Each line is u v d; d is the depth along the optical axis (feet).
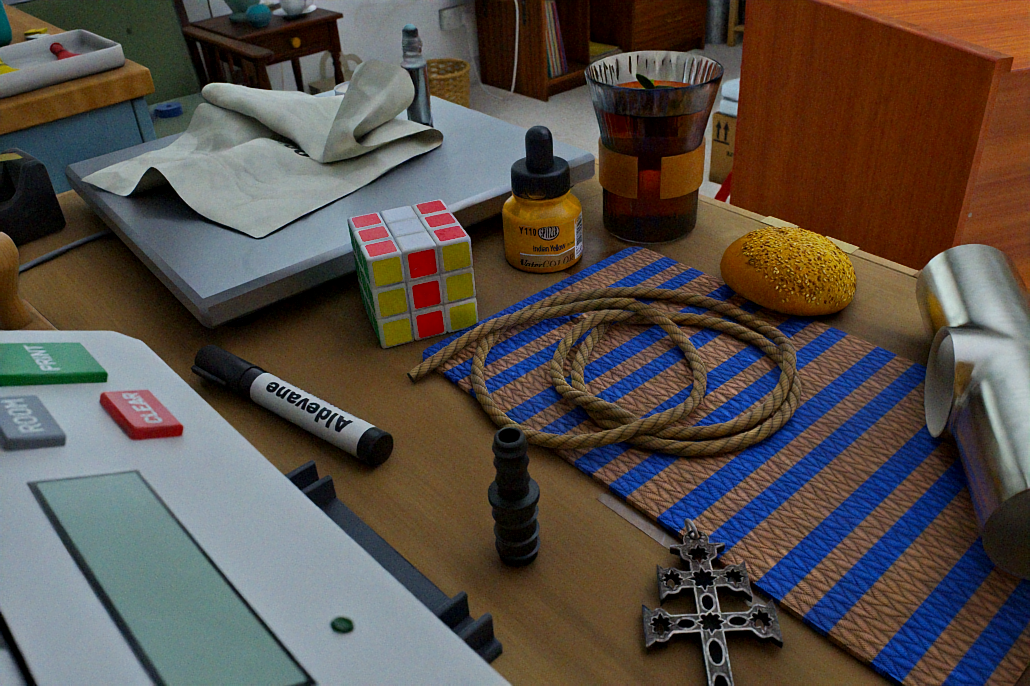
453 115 2.262
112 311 1.711
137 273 1.845
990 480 0.987
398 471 1.257
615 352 1.463
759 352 1.438
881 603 0.992
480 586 1.067
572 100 11.731
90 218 2.119
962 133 2.387
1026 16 2.758
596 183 2.103
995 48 2.450
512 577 1.076
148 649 0.467
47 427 0.652
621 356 1.452
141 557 0.545
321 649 0.513
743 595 1.013
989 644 0.933
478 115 2.250
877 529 1.090
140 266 1.873
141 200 1.905
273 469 0.735
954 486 1.145
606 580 1.063
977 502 1.006
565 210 1.682
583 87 12.205
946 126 2.441
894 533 1.082
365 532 0.912
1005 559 1.014
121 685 0.439
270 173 1.943
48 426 0.654
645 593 1.042
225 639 0.494
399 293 1.482
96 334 0.884
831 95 2.921
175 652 0.471
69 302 1.754
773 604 0.987
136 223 1.799
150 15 8.346
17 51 3.288
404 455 1.287
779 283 1.473
